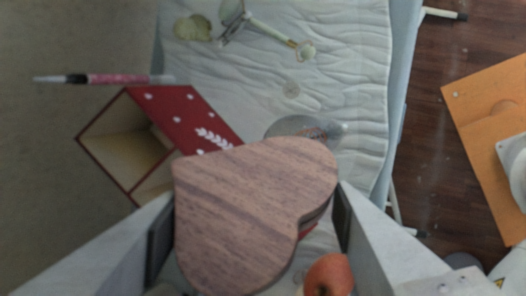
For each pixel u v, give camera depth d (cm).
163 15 44.4
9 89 39.2
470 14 129.0
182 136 37.0
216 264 10.8
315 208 12.9
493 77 128.4
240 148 12.8
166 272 46.2
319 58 43.5
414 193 133.7
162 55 45.0
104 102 49.5
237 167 12.5
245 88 44.3
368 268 10.0
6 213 41.1
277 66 43.9
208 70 44.5
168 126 36.5
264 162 12.9
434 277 8.2
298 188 13.0
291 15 43.5
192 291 46.2
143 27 52.9
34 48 40.7
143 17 52.7
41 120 42.7
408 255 9.7
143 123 42.6
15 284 43.3
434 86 131.2
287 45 41.8
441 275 8.3
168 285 45.7
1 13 37.4
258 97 44.3
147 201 37.4
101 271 7.4
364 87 43.3
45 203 44.8
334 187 13.6
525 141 46.8
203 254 10.8
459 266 121.4
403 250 9.9
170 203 11.2
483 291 6.7
